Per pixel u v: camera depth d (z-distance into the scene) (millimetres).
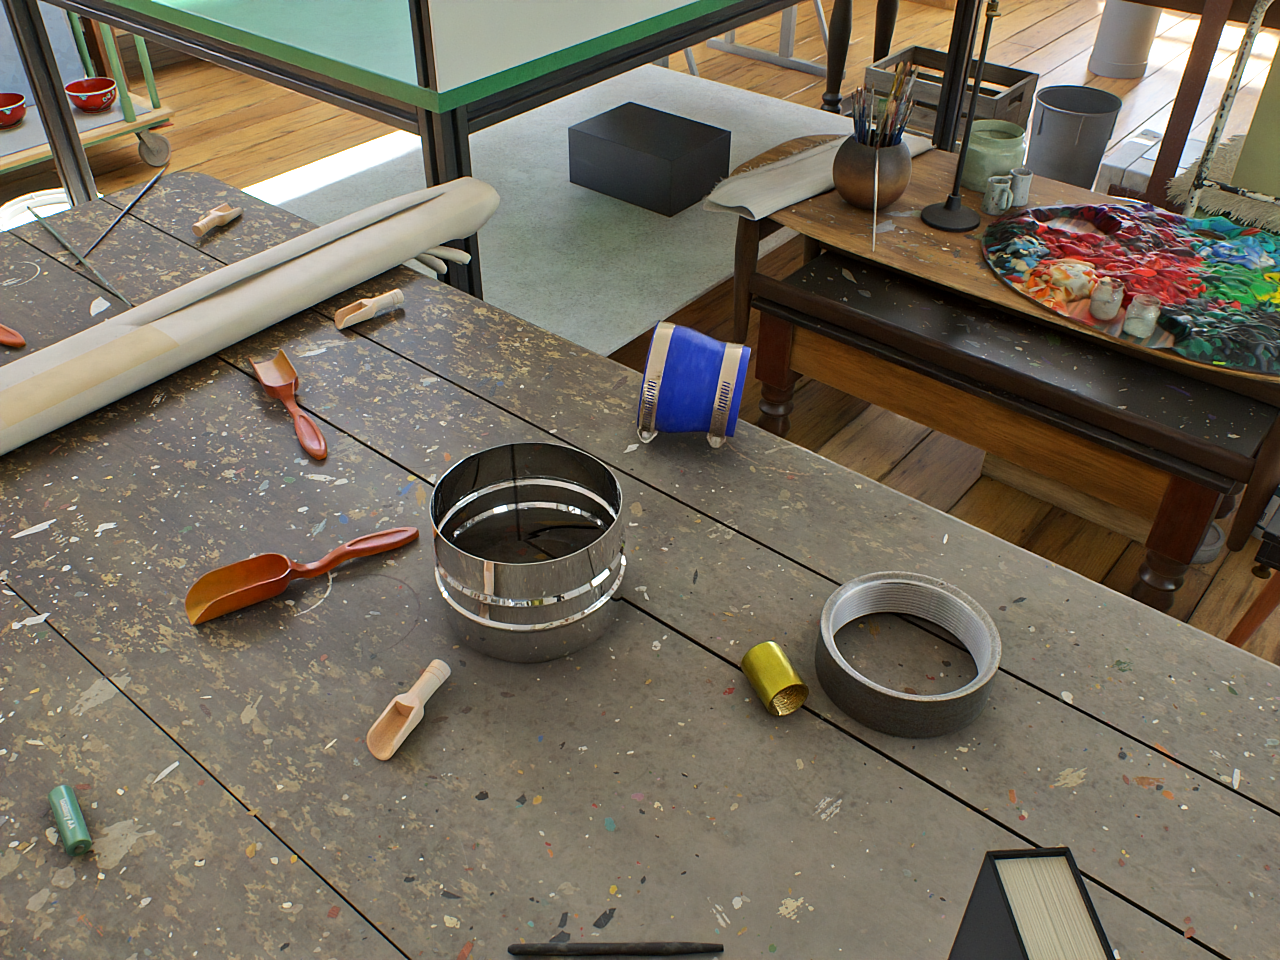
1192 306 1617
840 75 3490
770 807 717
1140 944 644
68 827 685
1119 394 1863
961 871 681
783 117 3116
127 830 701
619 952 634
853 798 722
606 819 709
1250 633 1664
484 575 763
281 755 747
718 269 2401
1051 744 758
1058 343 1990
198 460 1003
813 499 964
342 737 759
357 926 651
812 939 646
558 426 1047
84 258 1310
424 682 773
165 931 647
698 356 962
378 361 1135
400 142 2956
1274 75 1970
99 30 3664
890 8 3566
